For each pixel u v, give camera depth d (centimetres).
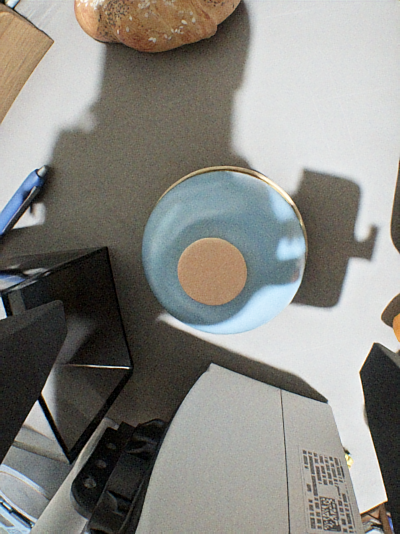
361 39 11.1
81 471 9.4
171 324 15.5
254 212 9.5
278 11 11.5
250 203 9.6
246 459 9.4
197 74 12.8
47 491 15.4
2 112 14.5
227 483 8.1
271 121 12.7
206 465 8.6
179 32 10.8
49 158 14.9
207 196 9.8
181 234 9.9
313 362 14.6
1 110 14.3
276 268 9.7
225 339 15.1
